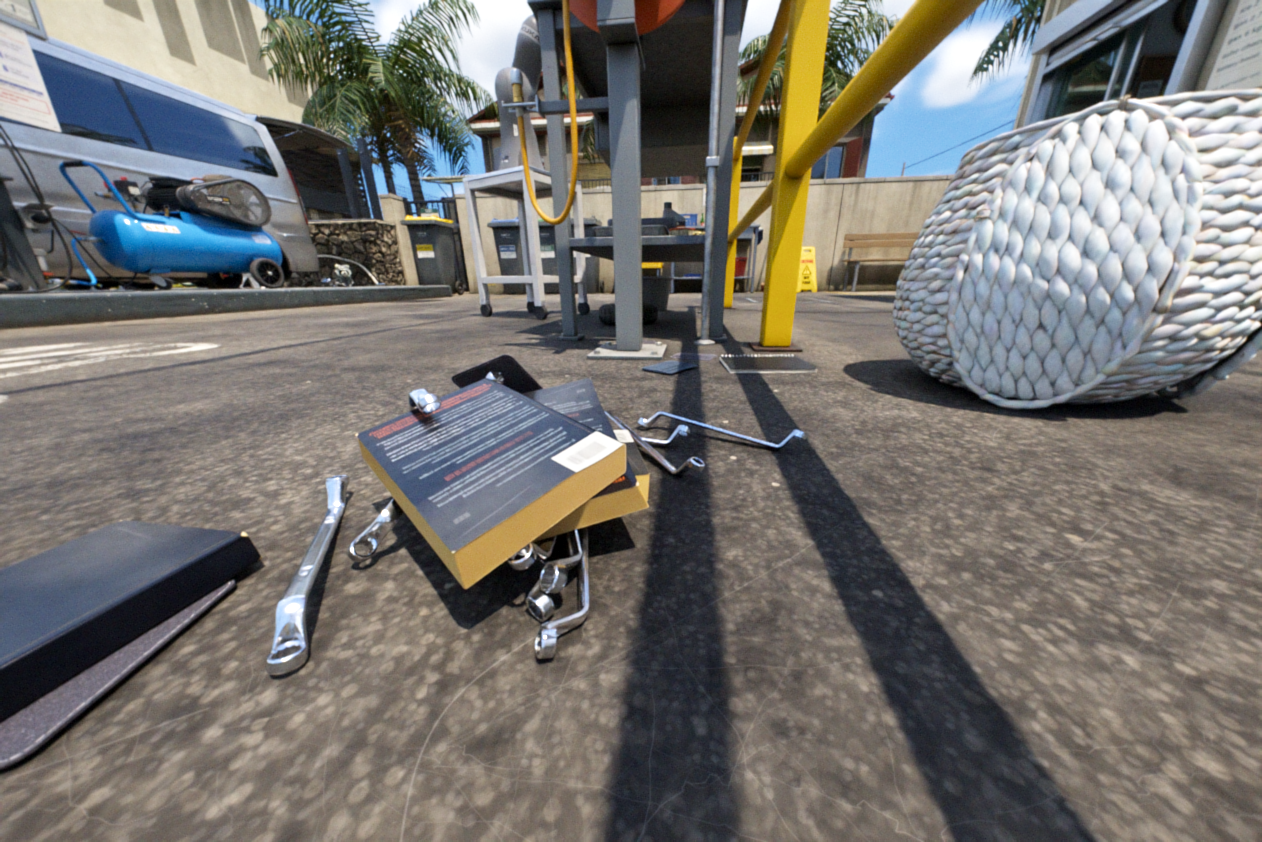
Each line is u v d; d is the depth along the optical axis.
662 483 0.359
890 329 1.424
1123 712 0.166
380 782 0.146
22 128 2.529
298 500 0.337
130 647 0.196
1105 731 0.160
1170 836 0.130
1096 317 0.449
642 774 0.147
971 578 0.241
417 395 0.292
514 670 0.187
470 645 0.200
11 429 0.513
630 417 0.533
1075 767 0.148
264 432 0.493
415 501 0.218
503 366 0.375
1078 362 0.476
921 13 0.364
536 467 0.230
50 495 0.349
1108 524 0.293
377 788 0.144
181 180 2.603
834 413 0.540
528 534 0.207
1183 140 0.401
